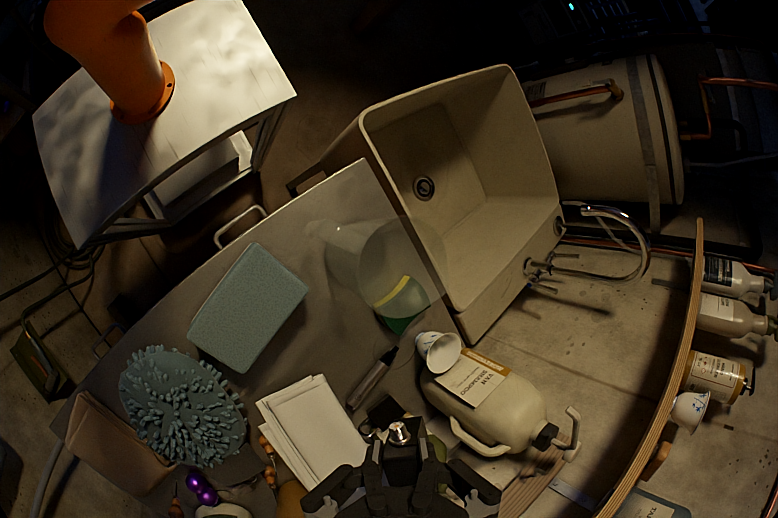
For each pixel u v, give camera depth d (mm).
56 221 609
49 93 372
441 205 954
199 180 799
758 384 154
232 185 1072
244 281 315
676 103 682
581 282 727
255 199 1135
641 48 654
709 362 237
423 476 159
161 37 263
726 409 198
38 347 314
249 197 1120
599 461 331
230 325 312
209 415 303
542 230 774
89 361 636
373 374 469
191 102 333
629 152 568
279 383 405
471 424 417
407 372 532
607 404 414
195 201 882
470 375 467
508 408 379
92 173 261
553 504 314
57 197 224
